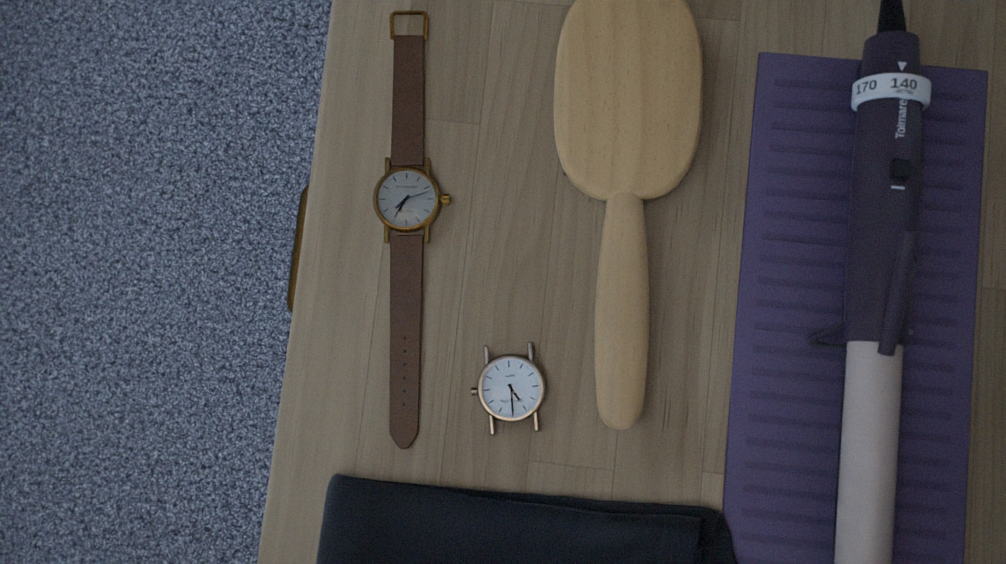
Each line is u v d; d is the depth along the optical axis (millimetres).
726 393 496
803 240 501
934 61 514
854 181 473
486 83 519
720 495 490
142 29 1316
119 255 1280
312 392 502
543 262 507
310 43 1308
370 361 503
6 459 1251
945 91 509
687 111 486
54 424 1255
